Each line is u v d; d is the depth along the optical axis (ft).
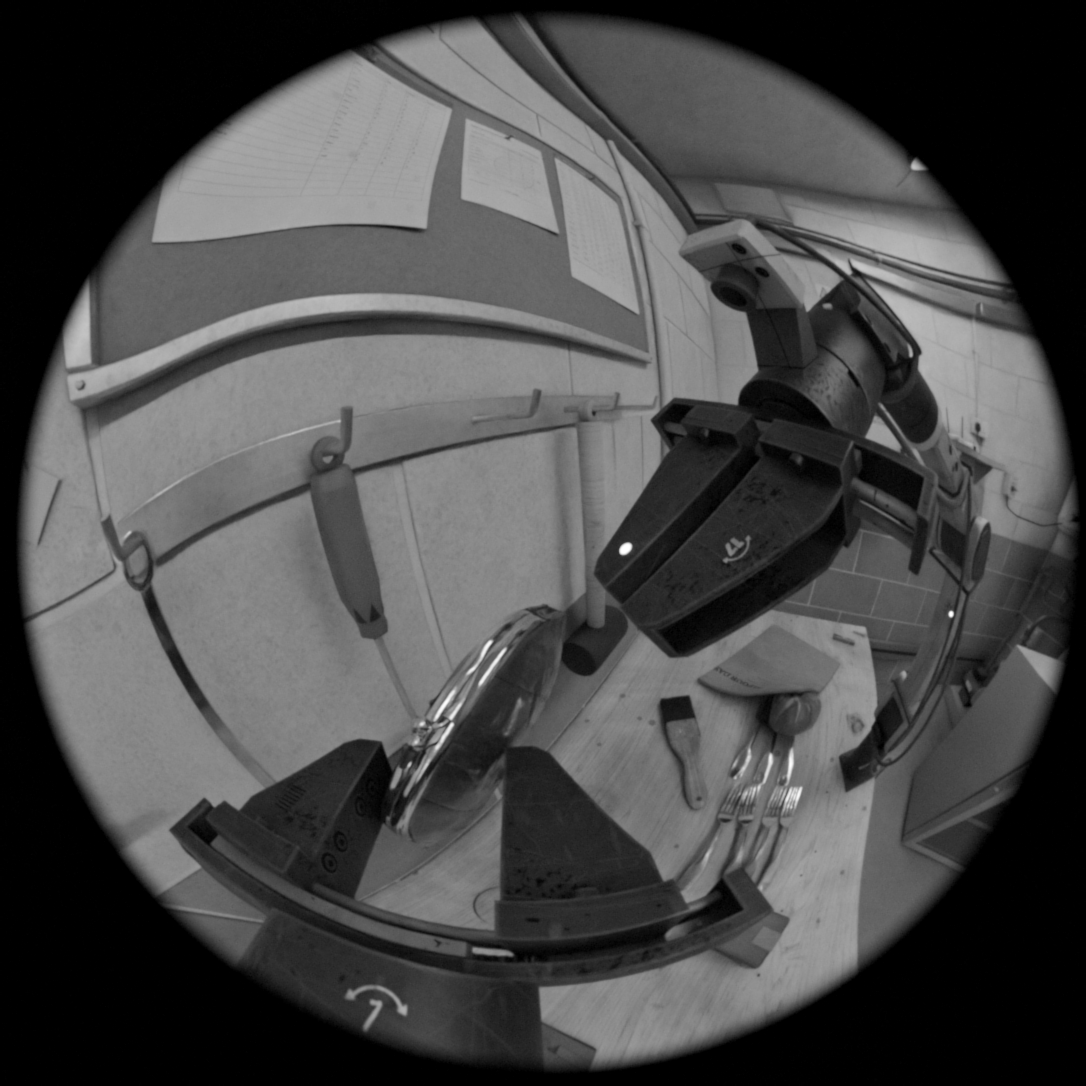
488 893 0.703
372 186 0.287
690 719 1.495
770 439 0.294
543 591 1.235
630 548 0.382
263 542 0.452
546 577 1.236
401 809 0.227
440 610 0.849
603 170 1.051
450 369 0.739
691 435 0.438
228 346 0.273
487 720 0.305
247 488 0.397
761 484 0.299
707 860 0.732
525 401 0.963
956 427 1.263
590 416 1.066
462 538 0.878
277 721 0.461
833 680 1.457
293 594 0.516
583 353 1.207
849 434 0.232
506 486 0.986
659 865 0.786
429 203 0.454
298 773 0.215
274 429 0.431
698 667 1.920
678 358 2.352
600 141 0.908
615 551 0.397
